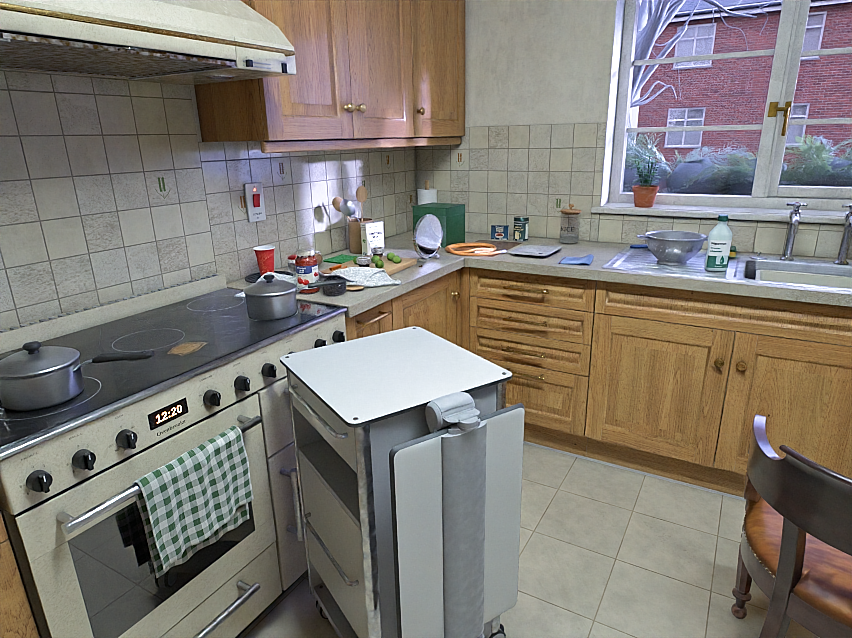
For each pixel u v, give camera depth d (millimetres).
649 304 2152
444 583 1249
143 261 1803
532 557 1965
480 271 2478
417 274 2174
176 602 1361
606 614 1726
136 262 1783
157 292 1807
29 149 1478
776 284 1913
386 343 1551
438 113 2673
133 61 1328
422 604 1233
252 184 2132
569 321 2340
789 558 1225
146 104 1738
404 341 1563
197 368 1329
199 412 1345
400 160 3001
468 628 1317
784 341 1952
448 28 2636
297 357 1466
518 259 2396
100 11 1137
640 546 2006
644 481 2378
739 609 1691
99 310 1651
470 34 2782
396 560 1160
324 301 1840
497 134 2849
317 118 1957
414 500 1139
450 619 1280
